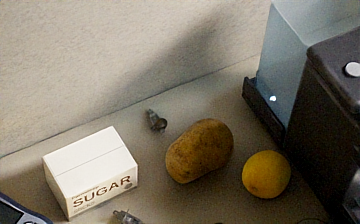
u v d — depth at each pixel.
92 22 0.956
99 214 1.017
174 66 1.114
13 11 0.875
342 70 0.888
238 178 1.059
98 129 1.095
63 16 0.922
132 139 1.088
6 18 0.878
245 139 1.096
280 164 1.009
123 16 0.976
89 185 0.973
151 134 1.094
